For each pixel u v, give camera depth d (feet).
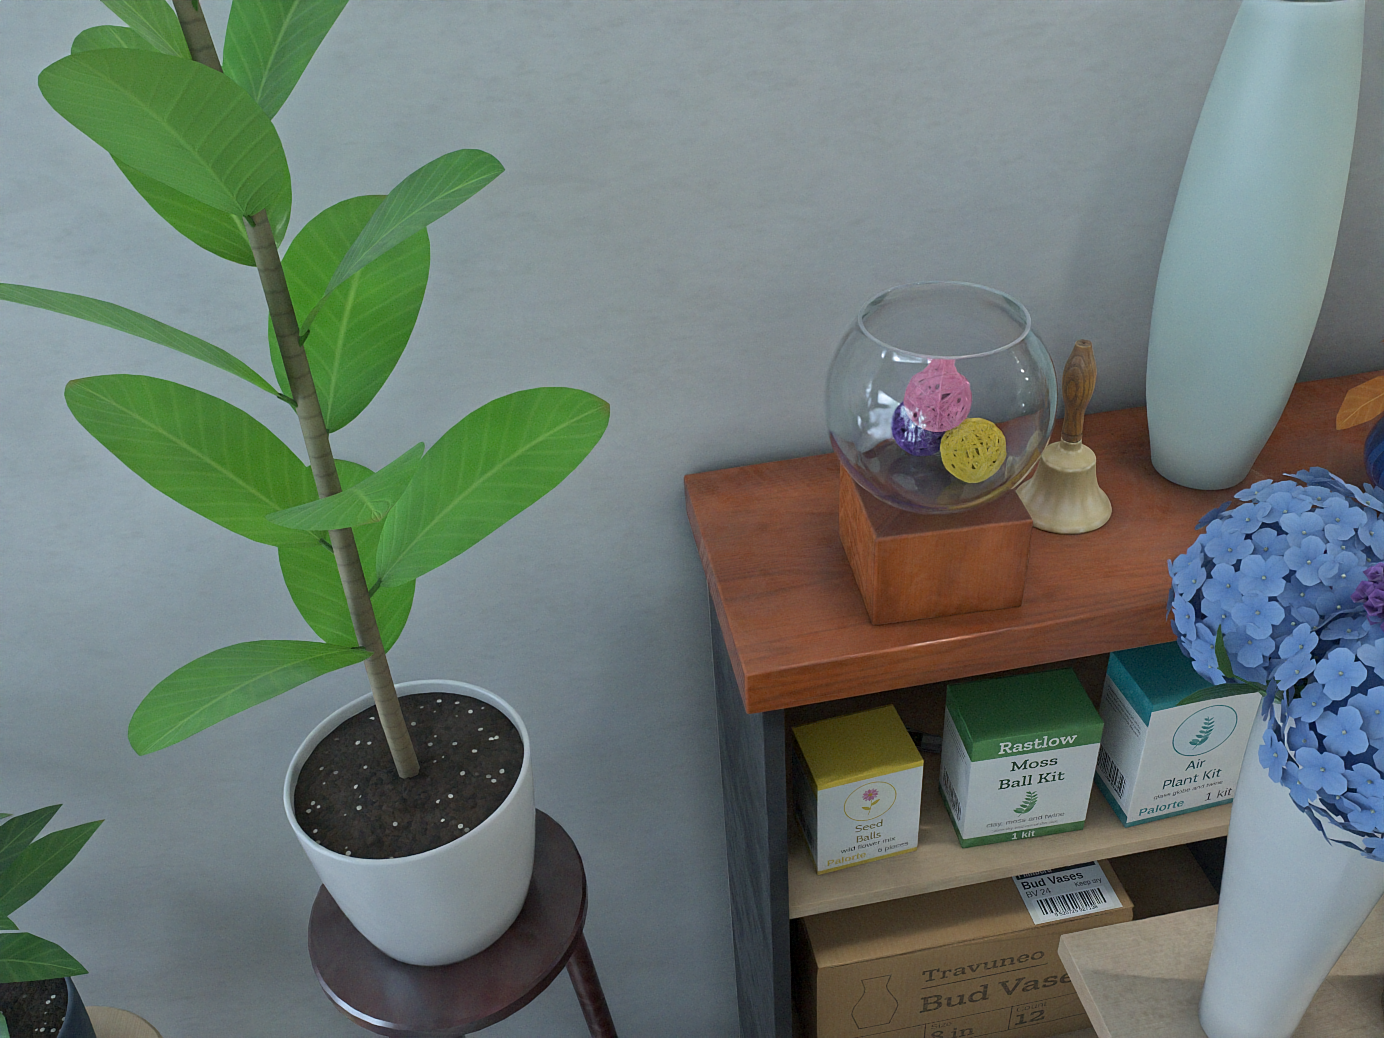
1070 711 3.519
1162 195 3.435
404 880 2.976
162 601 3.640
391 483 2.173
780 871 3.463
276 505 2.714
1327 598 2.414
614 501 3.717
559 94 2.980
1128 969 3.538
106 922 4.405
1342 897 2.745
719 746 4.326
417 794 3.126
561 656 4.045
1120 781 3.718
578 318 3.339
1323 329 3.810
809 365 3.557
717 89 3.041
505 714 3.363
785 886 3.508
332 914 3.518
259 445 2.783
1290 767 2.347
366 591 2.794
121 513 3.442
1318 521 2.485
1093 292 3.582
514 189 3.098
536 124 3.013
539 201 3.128
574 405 2.844
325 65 2.848
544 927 3.436
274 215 2.425
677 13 2.918
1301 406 3.734
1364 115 3.400
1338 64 2.695
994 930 4.007
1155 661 3.572
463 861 3.013
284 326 2.419
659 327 3.399
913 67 3.096
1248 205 2.869
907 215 3.333
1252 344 3.044
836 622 3.054
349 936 3.453
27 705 3.776
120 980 4.603
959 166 3.275
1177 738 3.544
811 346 3.520
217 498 2.617
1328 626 2.394
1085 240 3.476
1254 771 2.758
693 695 4.258
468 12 2.835
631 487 3.698
